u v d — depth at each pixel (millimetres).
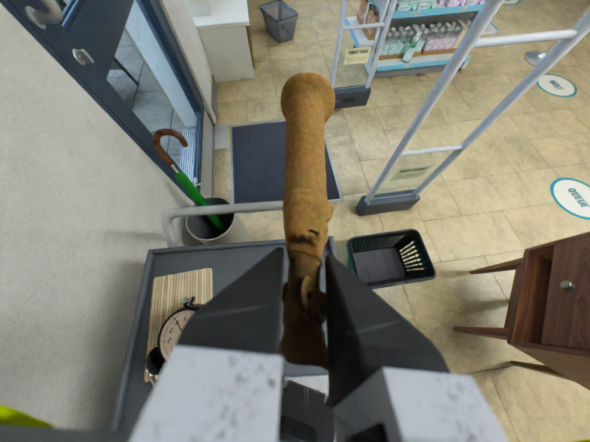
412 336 64
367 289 84
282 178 1646
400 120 1899
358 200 1563
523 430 1025
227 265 490
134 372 407
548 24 2535
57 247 457
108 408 522
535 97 2005
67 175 500
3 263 368
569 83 2083
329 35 2486
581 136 1798
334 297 84
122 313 603
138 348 423
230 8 1824
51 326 426
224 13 1789
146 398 390
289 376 396
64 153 501
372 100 2012
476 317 1232
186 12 1522
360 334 61
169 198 941
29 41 458
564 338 696
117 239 621
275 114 1947
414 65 2013
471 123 1874
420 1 1655
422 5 1656
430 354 59
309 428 347
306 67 2236
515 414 1050
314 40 2446
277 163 1707
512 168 1668
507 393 1085
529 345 781
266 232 1466
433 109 1953
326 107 157
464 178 1634
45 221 441
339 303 77
